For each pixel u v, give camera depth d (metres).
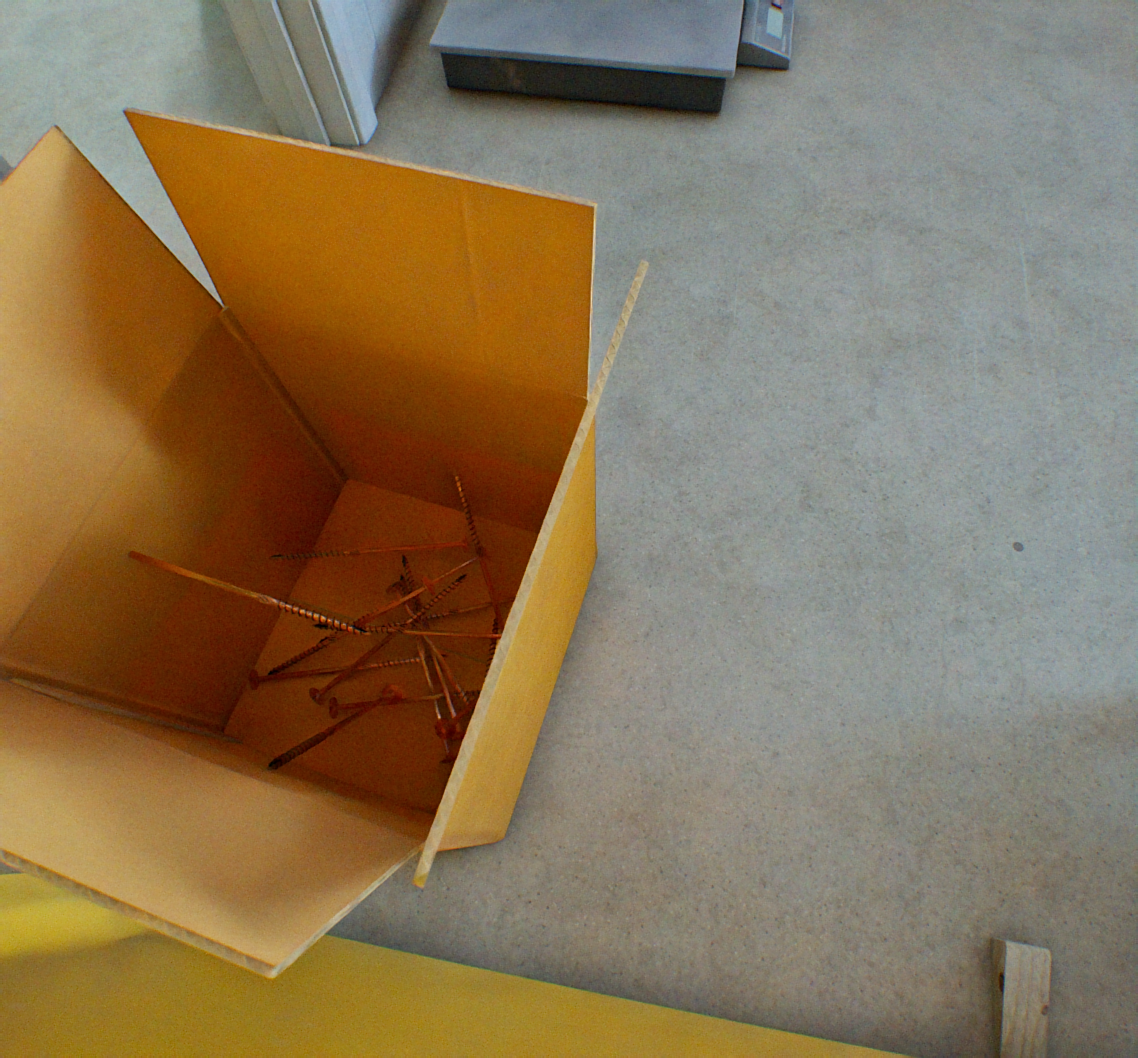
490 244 0.412
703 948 0.626
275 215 0.446
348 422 0.672
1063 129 1.039
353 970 0.525
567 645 0.731
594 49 1.001
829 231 0.964
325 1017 0.410
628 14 1.033
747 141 1.039
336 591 0.759
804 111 1.063
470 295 0.453
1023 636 0.734
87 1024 0.330
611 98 1.058
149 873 0.267
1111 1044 0.590
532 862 0.658
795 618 0.747
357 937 0.635
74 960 0.417
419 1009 0.462
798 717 0.706
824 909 0.637
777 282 0.929
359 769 0.685
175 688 0.613
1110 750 0.686
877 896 0.640
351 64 0.965
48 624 0.463
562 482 0.303
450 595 0.755
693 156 1.028
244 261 0.493
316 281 0.487
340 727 0.588
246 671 0.719
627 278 0.937
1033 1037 0.583
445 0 1.197
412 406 0.600
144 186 1.030
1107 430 0.831
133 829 0.297
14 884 0.569
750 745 0.696
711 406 0.854
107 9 1.215
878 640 0.735
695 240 0.962
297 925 0.264
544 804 0.678
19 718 0.379
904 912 0.634
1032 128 1.041
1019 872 0.645
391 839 0.378
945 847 0.655
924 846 0.656
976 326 0.895
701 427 0.842
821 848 0.657
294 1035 0.372
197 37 1.173
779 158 1.023
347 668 0.701
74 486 0.458
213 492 0.593
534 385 0.509
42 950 0.422
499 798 0.561
